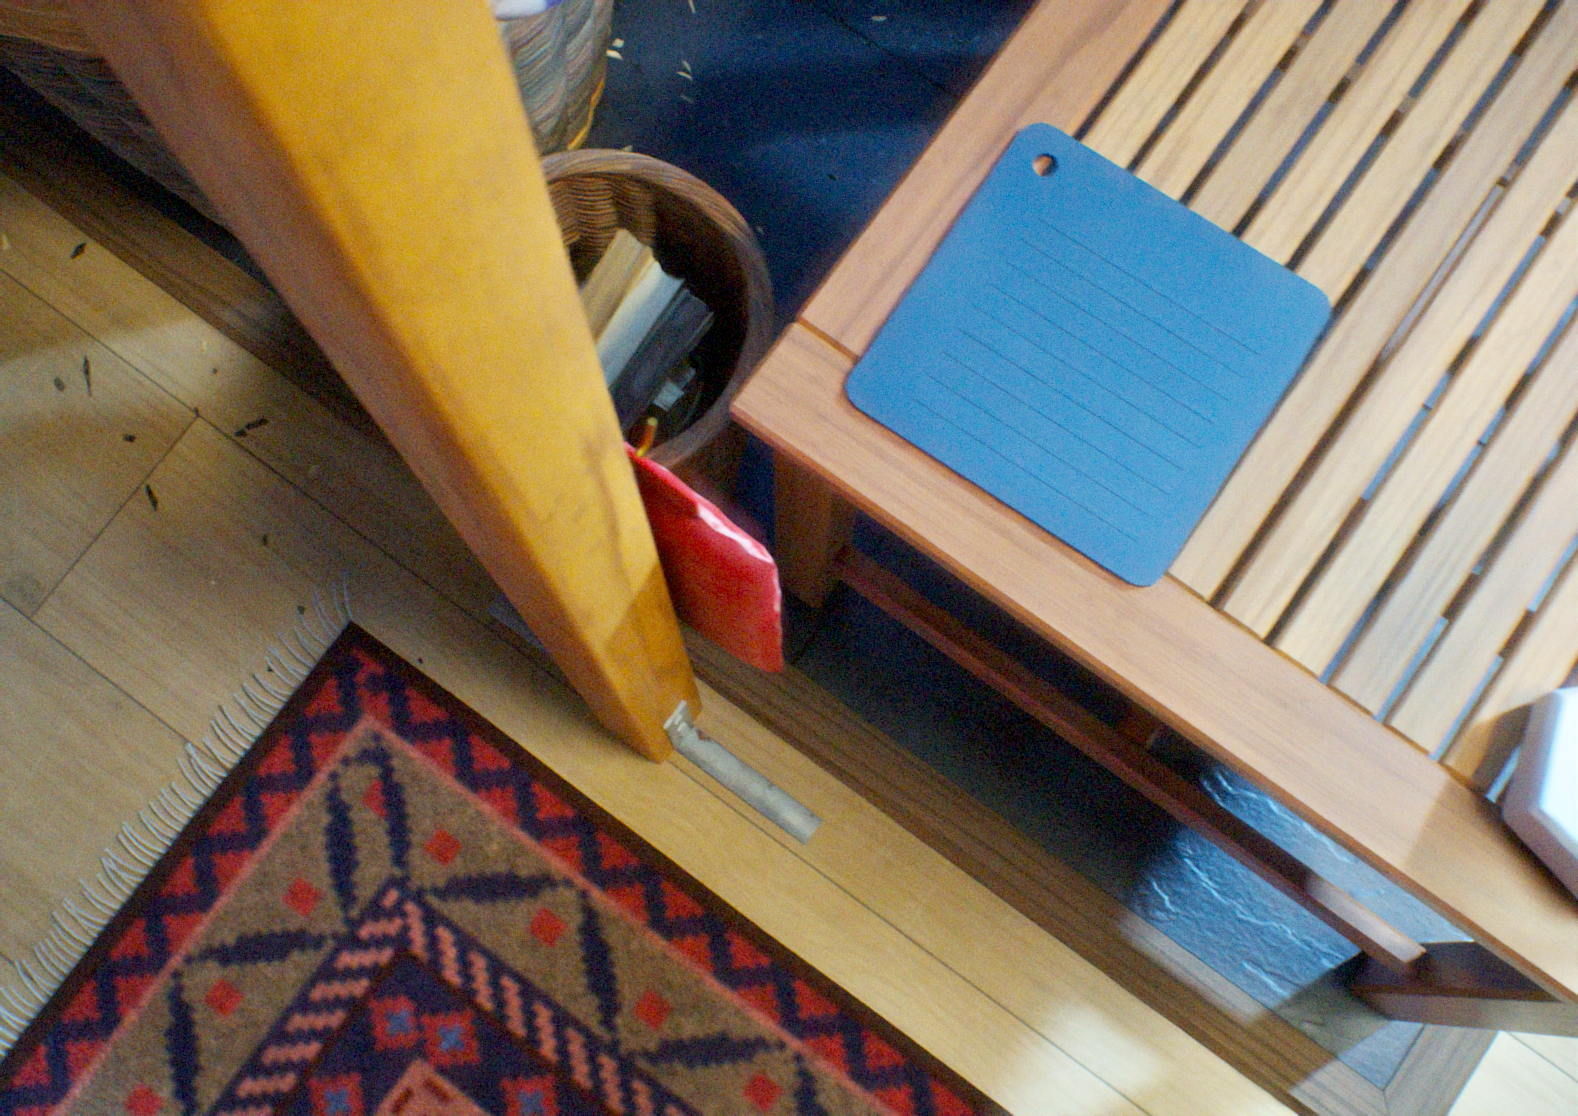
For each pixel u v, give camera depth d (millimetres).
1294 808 864
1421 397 902
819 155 1404
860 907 1288
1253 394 896
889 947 1282
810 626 1322
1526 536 886
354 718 1310
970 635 1189
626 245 1123
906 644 1319
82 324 1385
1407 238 920
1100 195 920
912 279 915
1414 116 935
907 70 1419
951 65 1420
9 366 1378
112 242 1389
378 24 317
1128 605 878
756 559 807
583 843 1290
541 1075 1259
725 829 1300
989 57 1422
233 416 1369
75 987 1269
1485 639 875
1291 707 867
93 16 318
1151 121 935
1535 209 923
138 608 1337
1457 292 914
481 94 369
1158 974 1266
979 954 1281
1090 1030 1269
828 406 900
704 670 1315
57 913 1289
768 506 1342
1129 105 937
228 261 1384
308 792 1298
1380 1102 1246
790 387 902
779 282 1381
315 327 479
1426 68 1419
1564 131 933
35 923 1287
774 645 1013
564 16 1146
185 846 1290
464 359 455
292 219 364
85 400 1372
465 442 498
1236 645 873
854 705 1310
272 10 286
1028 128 928
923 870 1294
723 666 1314
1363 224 922
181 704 1321
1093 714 1308
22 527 1351
